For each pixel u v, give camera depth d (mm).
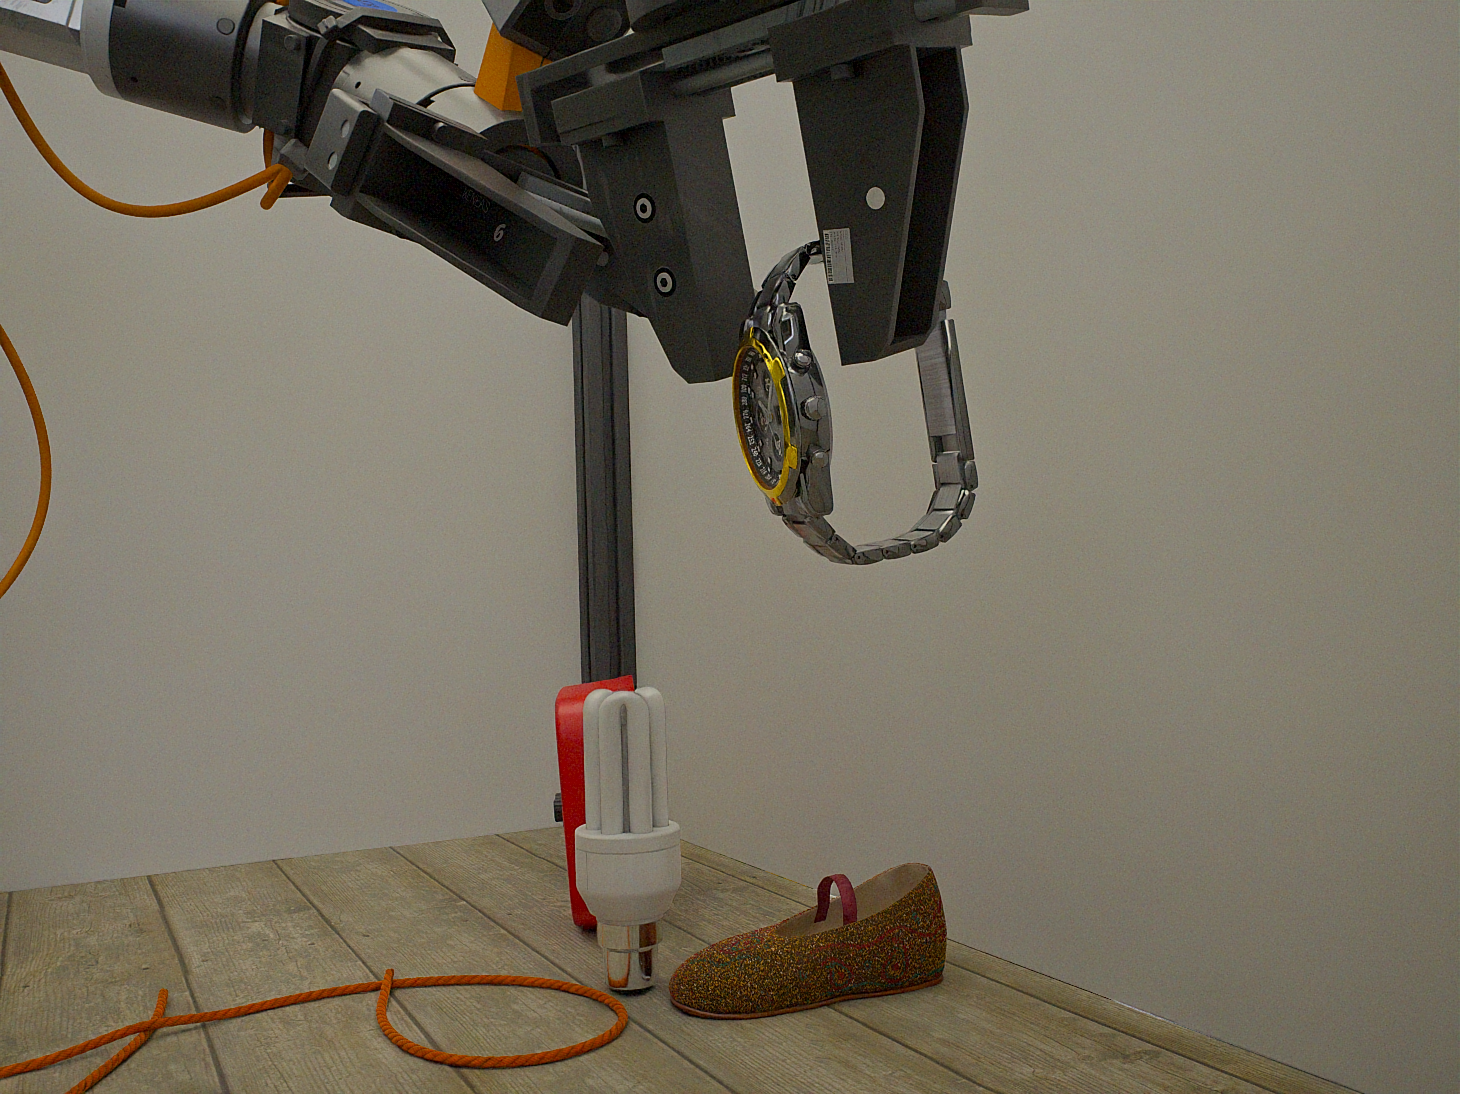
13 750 749
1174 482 468
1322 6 412
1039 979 528
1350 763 406
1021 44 539
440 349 874
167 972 575
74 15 495
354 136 382
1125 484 489
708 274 365
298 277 834
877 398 635
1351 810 406
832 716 675
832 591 673
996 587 557
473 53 894
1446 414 377
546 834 871
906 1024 479
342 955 593
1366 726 401
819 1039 466
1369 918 401
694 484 815
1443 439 378
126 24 491
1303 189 419
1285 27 424
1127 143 487
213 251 811
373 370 853
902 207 316
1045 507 529
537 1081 434
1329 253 411
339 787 832
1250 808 440
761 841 744
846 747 663
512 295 363
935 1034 468
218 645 802
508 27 429
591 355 892
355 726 838
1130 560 488
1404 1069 391
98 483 775
